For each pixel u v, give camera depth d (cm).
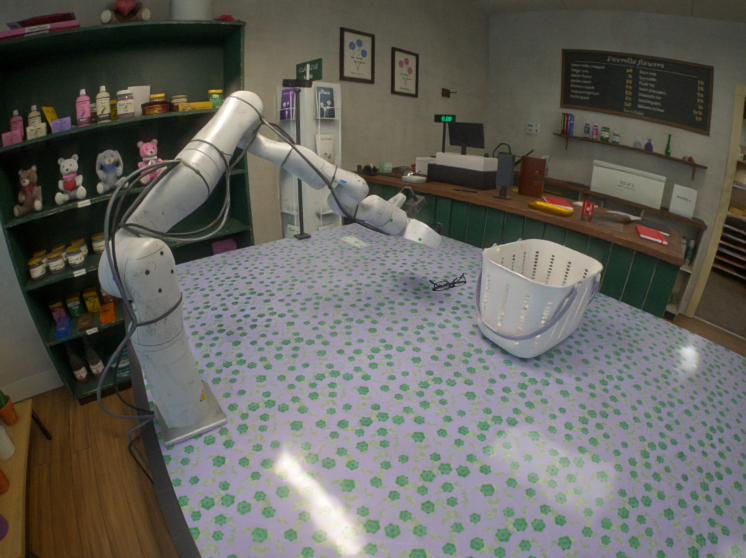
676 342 68.3
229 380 62.6
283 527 35.5
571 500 36.1
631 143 219.9
